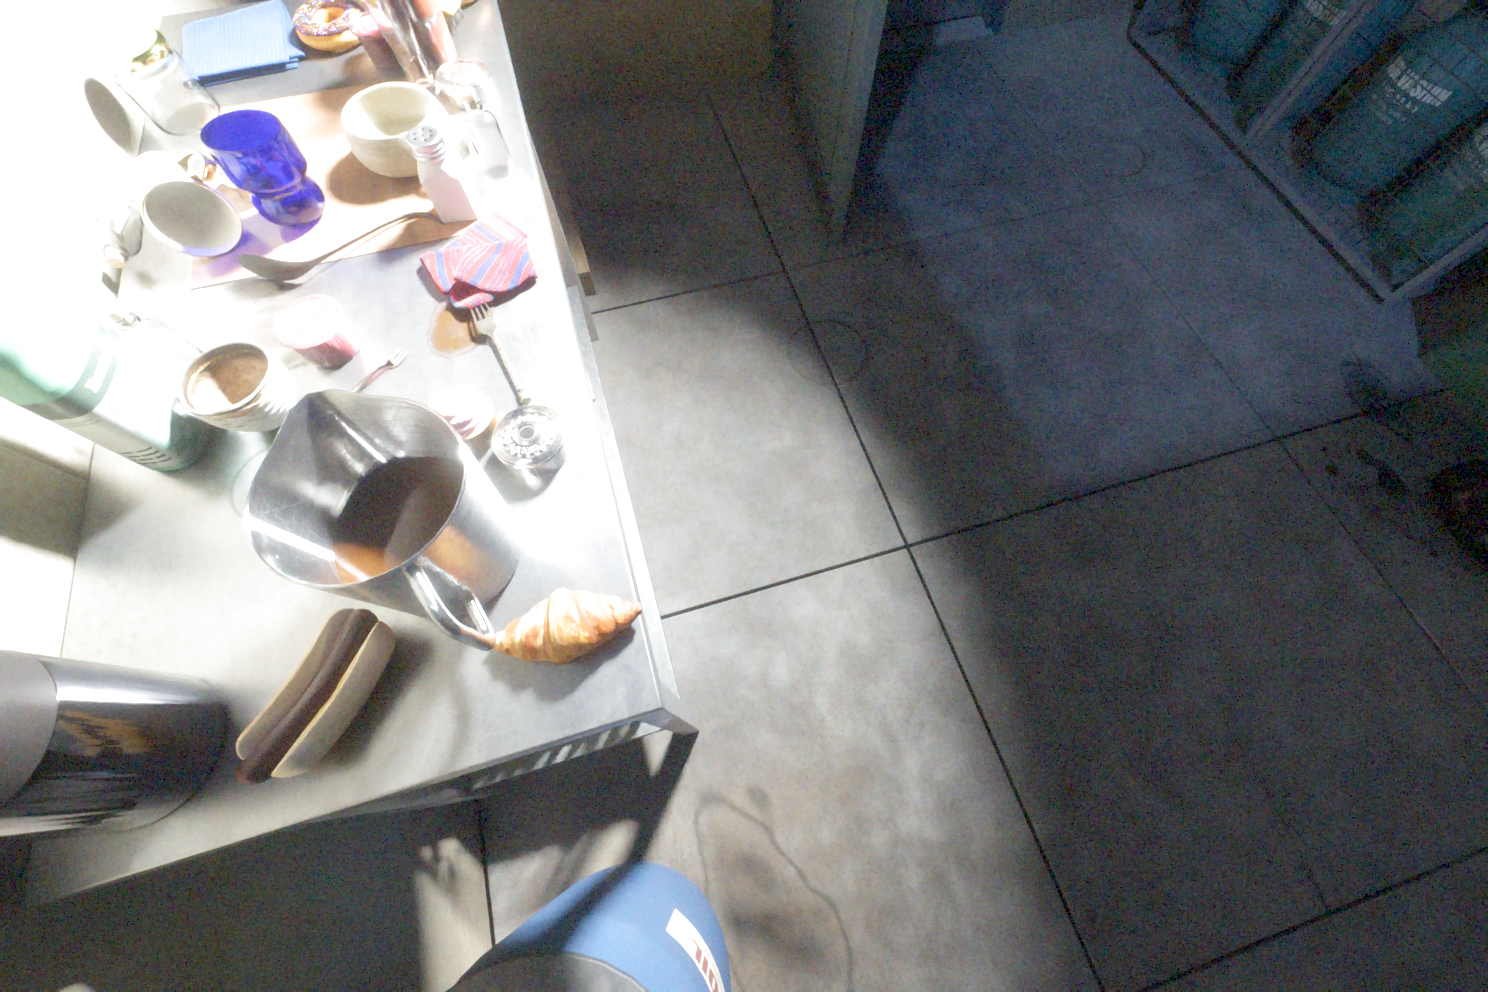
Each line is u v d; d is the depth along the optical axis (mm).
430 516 489
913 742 1279
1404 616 1400
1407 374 1685
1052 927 1146
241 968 608
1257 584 1429
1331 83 1930
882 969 1117
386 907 856
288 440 434
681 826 1211
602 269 1821
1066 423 1610
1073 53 2290
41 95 660
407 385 624
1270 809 1232
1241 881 1179
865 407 1625
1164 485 1536
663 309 1759
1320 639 1376
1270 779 1255
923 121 2118
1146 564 1448
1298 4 1881
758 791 1238
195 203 715
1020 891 1169
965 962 1122
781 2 2127
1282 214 1942
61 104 683
